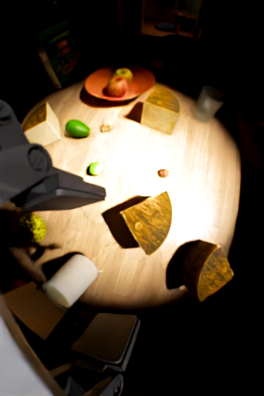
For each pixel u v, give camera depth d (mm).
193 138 397
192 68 473
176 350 254
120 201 355
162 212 251
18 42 796
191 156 383
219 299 1060
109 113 413
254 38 758
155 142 390
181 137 396
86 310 291
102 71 405
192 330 274
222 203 356
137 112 414
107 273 318
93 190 60
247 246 1177
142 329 280
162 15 2932
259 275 861
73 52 345
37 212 346
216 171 375
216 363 588
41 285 293
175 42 424
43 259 319
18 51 784
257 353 357
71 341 225
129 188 362
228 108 439
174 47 462
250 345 461
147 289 309
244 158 1393
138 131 398
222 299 1058
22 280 278
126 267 322
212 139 399
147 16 3261
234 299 1046
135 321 59
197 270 242
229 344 653
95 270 276
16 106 1391
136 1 834
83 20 1108
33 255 319
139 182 365
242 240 1193
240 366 378
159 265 323
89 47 1819
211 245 257
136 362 229
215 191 363
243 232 1211
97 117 409
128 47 546
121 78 362
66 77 419
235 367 405
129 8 978
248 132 1491
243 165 1372
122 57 434
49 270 313
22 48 801
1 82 1090
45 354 226
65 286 193
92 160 377
